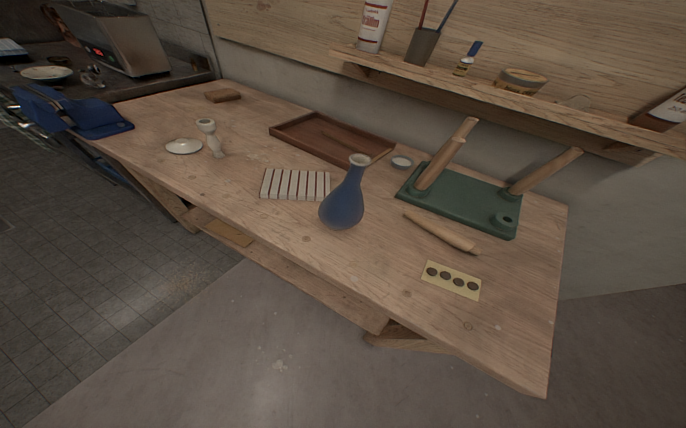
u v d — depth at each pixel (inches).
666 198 21.76
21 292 43.25
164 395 35.96
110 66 34.11
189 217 47.76
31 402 33.88
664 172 20.47
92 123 25.20
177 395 36.12
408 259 19.39
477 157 27.97
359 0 21.76
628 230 25.53
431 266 19.13
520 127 22.85
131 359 38.45
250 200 21.83
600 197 24.49
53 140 65.34
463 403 39.41
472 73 21.57
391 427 36.38
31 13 37.64
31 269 46.15
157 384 36.73
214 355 40.06
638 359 47.45
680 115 15.34
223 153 25.61
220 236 45.57
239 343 41.65
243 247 44.16
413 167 28.29
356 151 28.65
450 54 21.34
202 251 52.80
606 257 29.20
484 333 16.05
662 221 23.29
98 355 38.33
